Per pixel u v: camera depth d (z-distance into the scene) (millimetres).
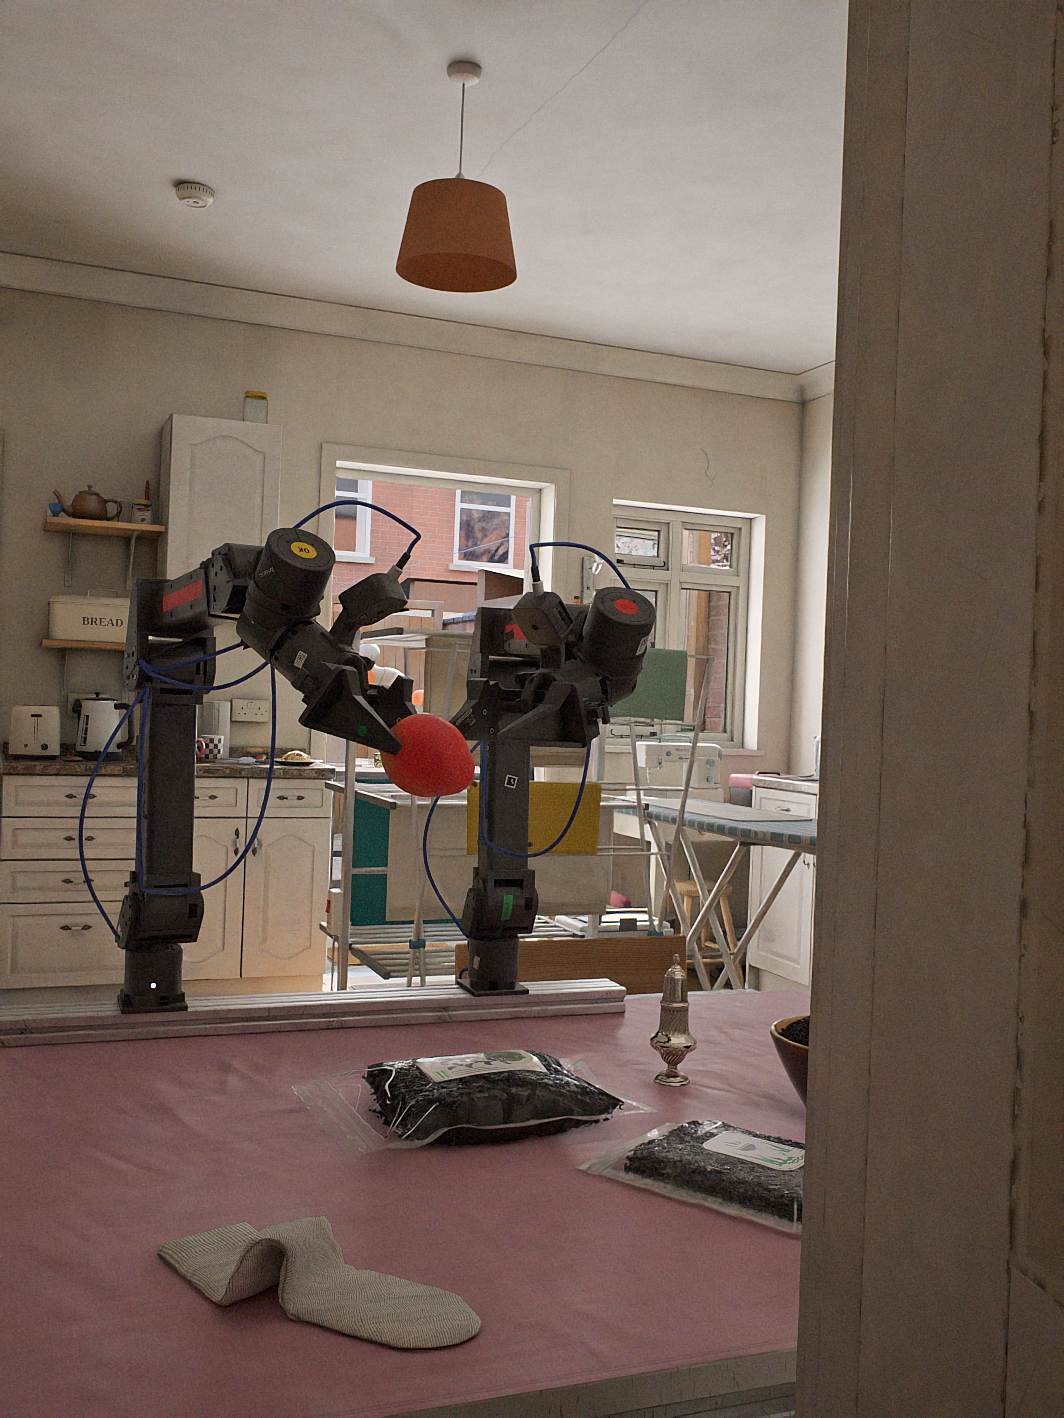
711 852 5917
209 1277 823
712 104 3319
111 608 4621
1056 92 436
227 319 5052
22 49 3168
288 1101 1210
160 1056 1343
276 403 5134
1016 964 438
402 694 1181
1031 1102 432
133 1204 955
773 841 2969
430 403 5375
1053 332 434
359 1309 788
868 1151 536
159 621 1375
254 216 4222
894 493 535
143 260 4697
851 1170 596
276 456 4819
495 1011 1548
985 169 476
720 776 5929
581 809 2789
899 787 522
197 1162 1045
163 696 1390
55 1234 898
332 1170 1039
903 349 532
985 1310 449
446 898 3224
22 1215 928
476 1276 858
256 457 4794
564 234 4278
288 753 4766
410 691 1195
